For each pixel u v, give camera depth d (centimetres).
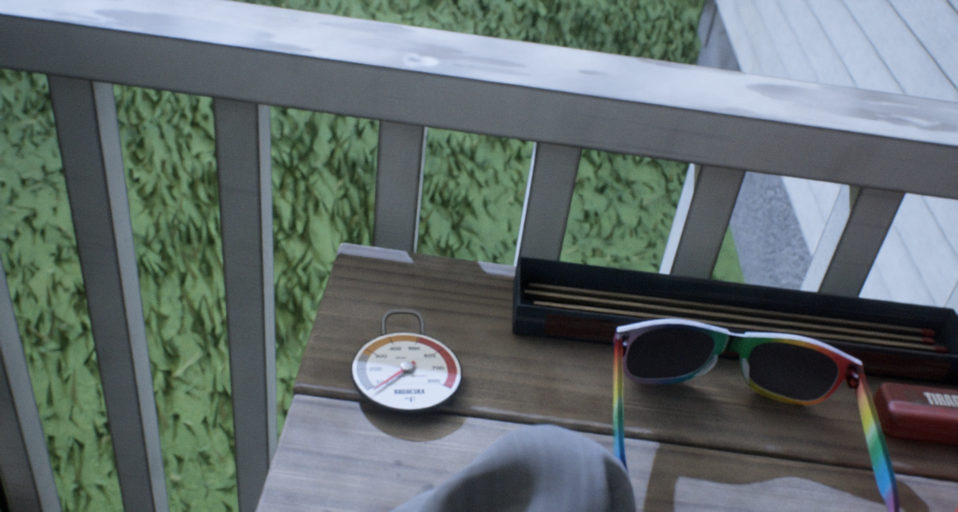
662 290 62.4
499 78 60.5
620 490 39.5
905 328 62.7
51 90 64.8
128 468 88.1
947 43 175.9
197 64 60.8
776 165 62.3
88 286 75.1
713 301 62.8
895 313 62.7
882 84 203.2
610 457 39.5
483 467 36.1
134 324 78.9
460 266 63.7
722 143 61.6
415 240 71.6
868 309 62.6
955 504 51.5
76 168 68.5
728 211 66.9
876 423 50.4
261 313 75.6
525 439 37.2
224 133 65.9
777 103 62.5
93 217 71.0
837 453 53.6
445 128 62.3
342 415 51.5
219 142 66.4
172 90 62.0
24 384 85.4
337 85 61.0
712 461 52.0
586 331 58.2
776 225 266.8
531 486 36.1
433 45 63.3
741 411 55.5
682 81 63.5
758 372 55.7
